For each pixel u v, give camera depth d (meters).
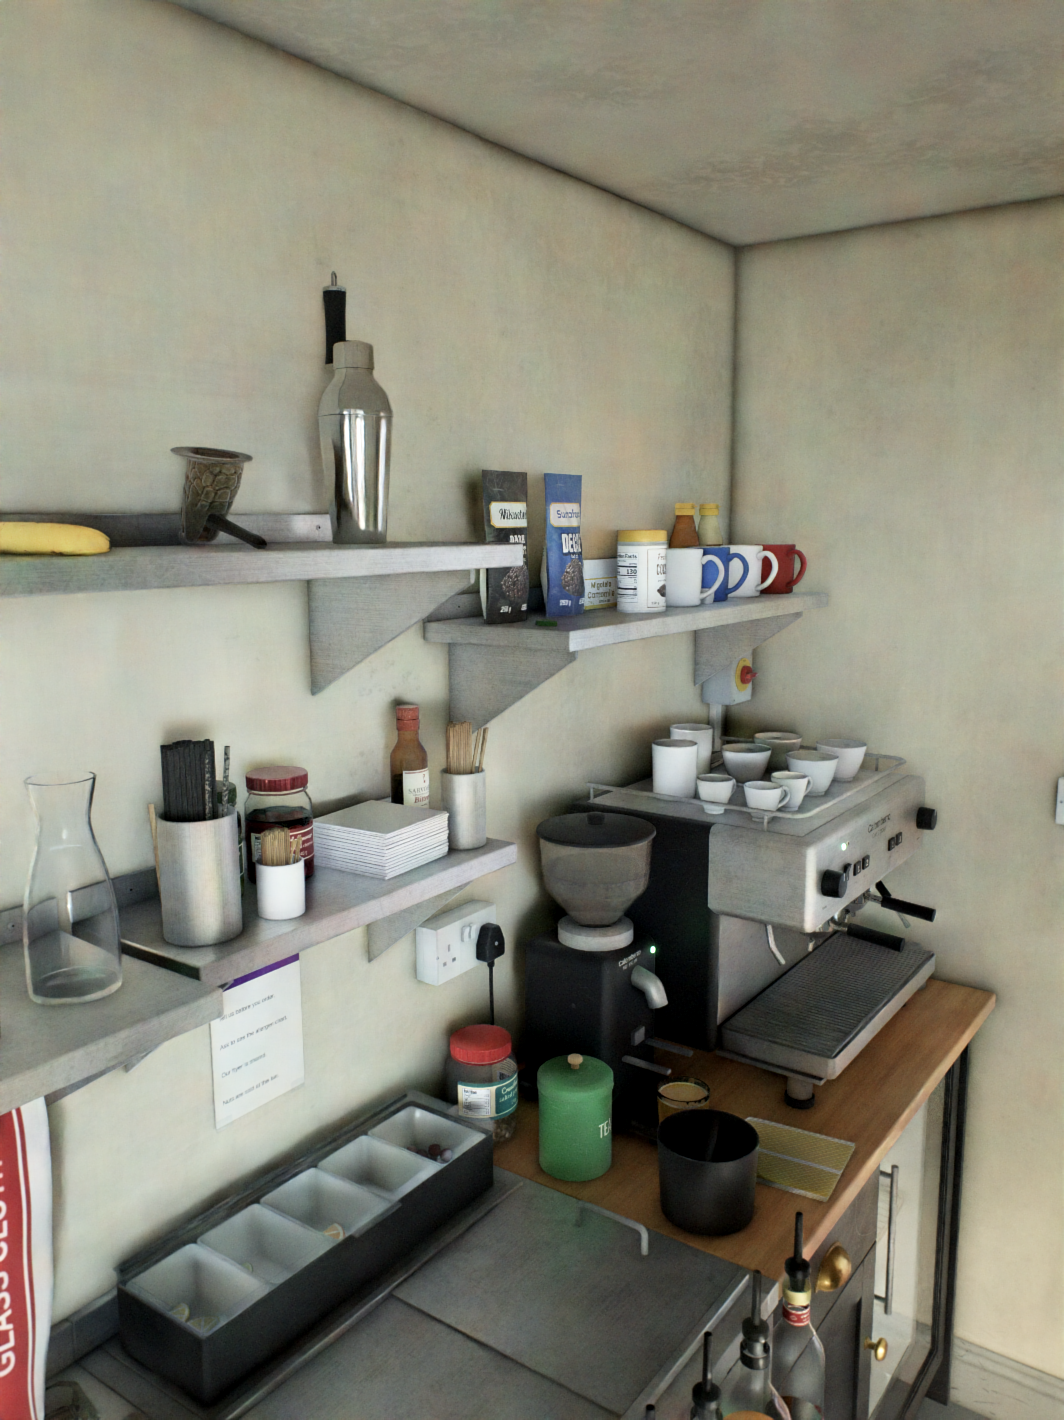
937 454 2.166
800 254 2.267
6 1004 1.016
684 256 2.172
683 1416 1.195
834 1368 1.693
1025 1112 2.239
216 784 1.183
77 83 1.147
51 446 1.160
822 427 2.289
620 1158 1.661
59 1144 1.241
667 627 1.714
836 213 2.090
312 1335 1.305
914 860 2.300
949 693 2.214
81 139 1.156
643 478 2.123
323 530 1.465
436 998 1.757
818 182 1.896
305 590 1.460
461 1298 1.349
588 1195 1.570
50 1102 1.135
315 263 1.424
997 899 2.214
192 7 1.237
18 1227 1.038
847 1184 1.592
